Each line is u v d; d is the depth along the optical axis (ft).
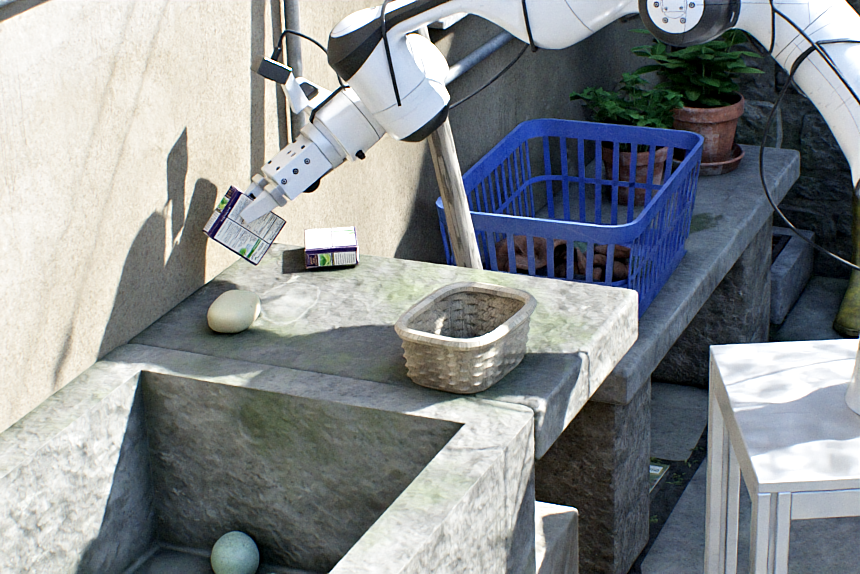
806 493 7.641
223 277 8.882
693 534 11.871
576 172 13.399
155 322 8.445
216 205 8.875
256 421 7.870
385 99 8.262
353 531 7.879
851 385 8.180
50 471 7.472
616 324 8.373
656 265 11.230
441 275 8.827
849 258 15.396
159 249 8.459
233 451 7.971
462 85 11.359
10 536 7.267
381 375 7.889
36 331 7.662
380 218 10.537
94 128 7.870
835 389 8.332
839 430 7.983
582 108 13.355
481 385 7.709
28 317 7.600
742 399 8.276
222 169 8.885
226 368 7.991
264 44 9.103
